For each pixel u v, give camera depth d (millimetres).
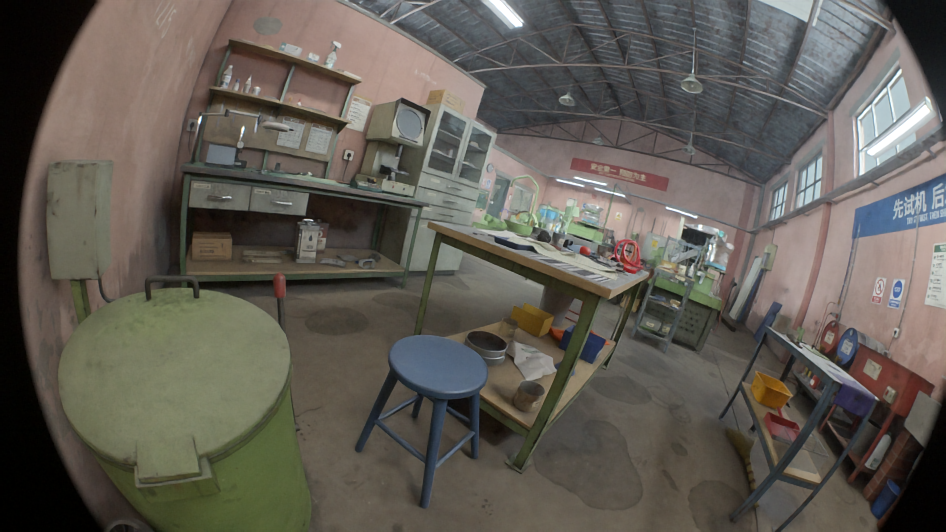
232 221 1626
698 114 6386
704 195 7799
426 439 951
